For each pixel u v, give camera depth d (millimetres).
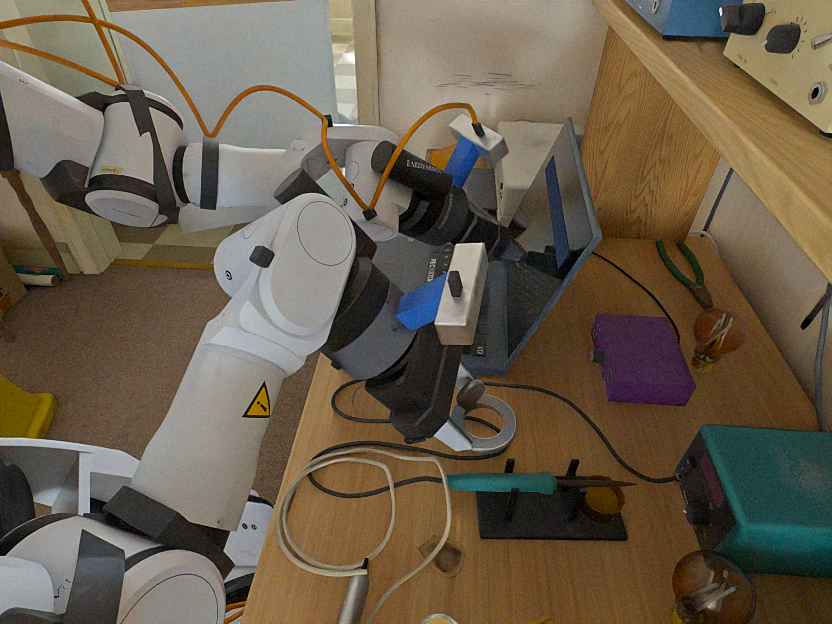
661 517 545
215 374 338
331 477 575
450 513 497
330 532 528
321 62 2110
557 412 646
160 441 321
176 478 307
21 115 474
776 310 780
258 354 349
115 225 2393
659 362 653
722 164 960
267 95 2112
